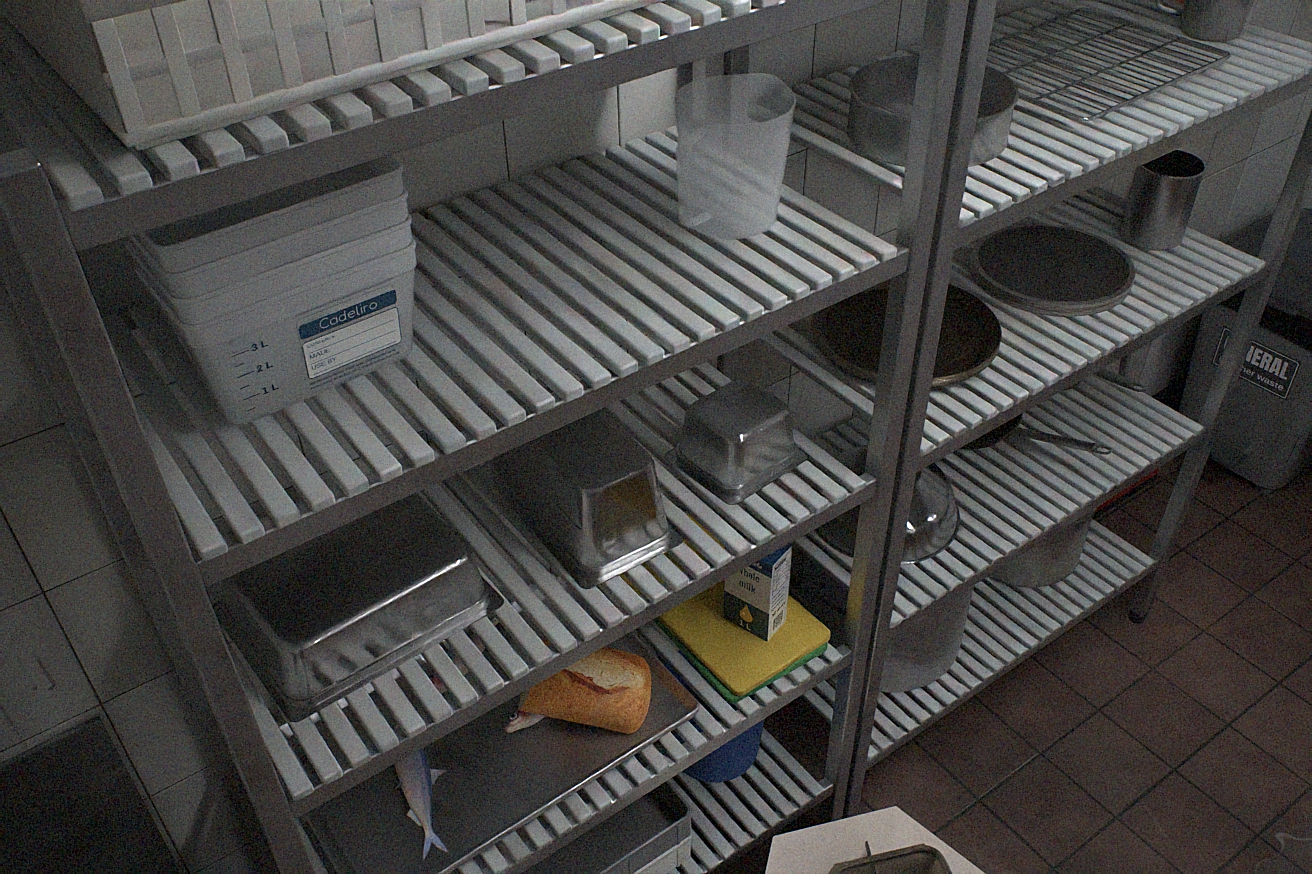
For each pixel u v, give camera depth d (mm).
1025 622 2644
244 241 1141
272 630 1458
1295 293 2943
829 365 2028
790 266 1505
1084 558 2793
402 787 1836
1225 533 3200
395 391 1316
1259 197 3256
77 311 929
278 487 1194
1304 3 2843
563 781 1860
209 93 969
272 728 1466
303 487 1193
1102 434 2506
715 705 1982
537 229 1588
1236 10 1993
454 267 1535
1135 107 1856
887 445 1772
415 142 1035
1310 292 2935
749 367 2305
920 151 1469
